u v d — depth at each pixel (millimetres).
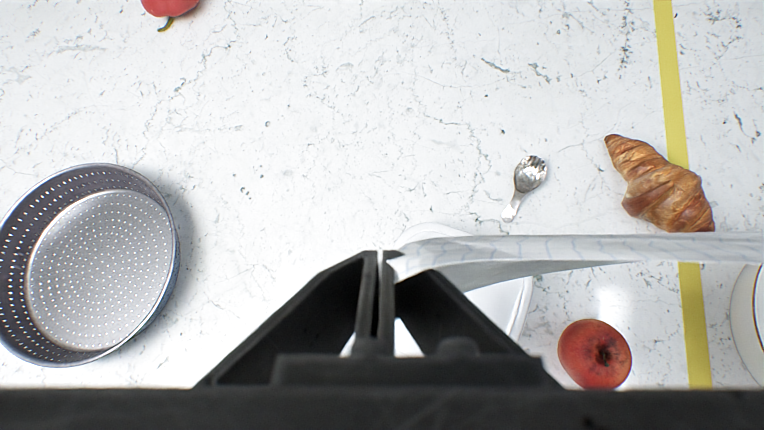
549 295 541
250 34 693
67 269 625
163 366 574
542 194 574
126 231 629
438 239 115
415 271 90
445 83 632
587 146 584
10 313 593
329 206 604
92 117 688
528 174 582
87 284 616
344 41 670
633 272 536
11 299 624
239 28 699
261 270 592
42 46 736
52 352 577
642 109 588
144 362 578
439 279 91
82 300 610
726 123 570
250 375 83
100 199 648
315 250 590
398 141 617
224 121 658
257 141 643
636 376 507
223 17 708
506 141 598
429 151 608
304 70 665
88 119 688
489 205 578
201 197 630
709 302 518
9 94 718
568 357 478
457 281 294
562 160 583
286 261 591
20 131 697
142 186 620
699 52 599
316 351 98
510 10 650
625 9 629
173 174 645
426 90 632
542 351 525
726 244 99
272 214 611
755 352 437
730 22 605
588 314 530
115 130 676
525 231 564
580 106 599
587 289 537
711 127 571
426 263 92
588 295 536
